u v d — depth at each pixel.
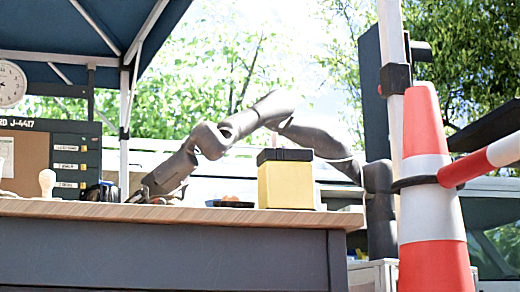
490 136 3.454
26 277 1.836
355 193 7.298
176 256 1.911
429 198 1.545
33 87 4.916
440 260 1.500
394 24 2.066
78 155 4.821
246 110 2.622
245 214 1.927
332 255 1.968
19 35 5.003
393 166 1.984
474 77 15.641
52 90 4.931
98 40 5.078
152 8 4.599
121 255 1.889
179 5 4.204
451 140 3.550
